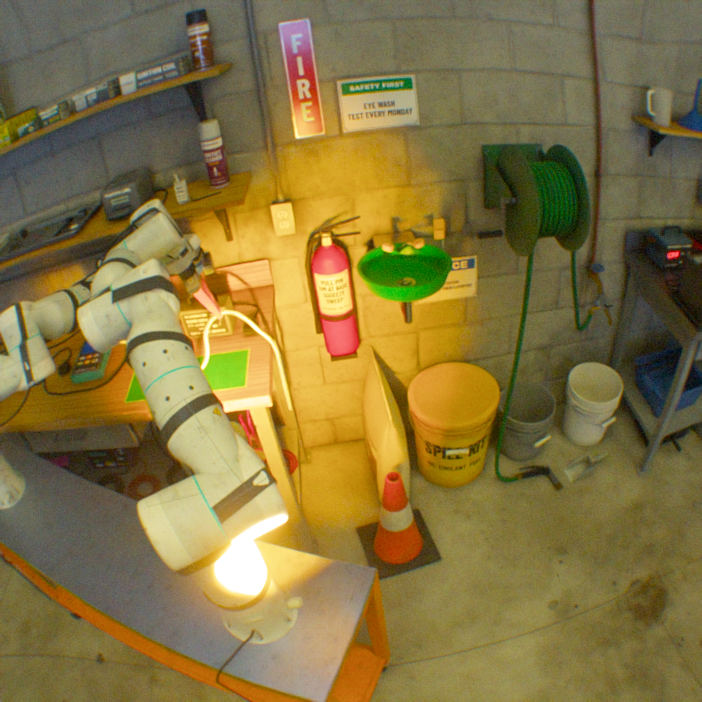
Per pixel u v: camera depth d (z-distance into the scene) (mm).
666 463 1920
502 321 2050
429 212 1742
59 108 1138
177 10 1215
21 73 1220
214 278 1788
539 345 2148
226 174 1479
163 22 1233
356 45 1371
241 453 704
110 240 1677
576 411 2056
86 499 1162
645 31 1301
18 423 1350
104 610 880
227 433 715
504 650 1415
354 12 1297
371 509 2055
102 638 1537
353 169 1627
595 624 1390
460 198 1718
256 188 1634
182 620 877
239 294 1800
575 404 2033
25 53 1183
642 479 1893
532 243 1410
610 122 1544
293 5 1264
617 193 1729
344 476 2217
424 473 2131
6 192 1473
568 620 1446
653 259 1778
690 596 1350
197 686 1390
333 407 2238
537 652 1368
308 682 751
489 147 1602
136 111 1412
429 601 1662
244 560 719
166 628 856
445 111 1525
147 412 1354
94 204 1549
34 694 1329
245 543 748
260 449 2083
